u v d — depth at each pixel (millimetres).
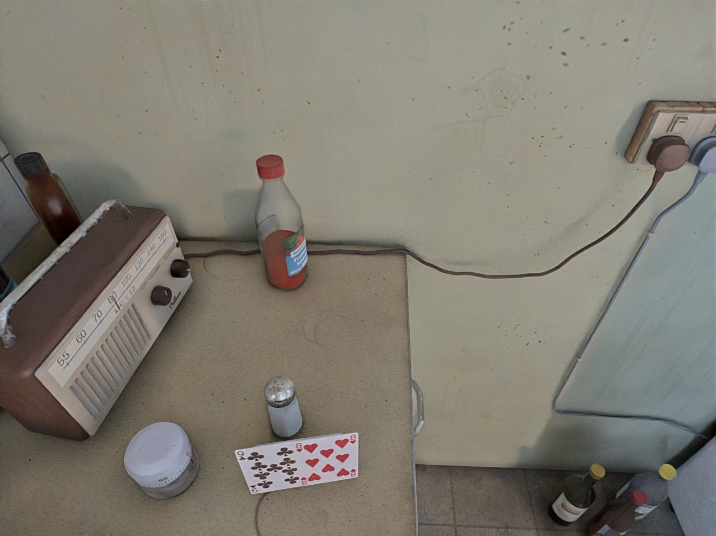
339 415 548
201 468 501
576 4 520
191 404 557
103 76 599
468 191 702
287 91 603
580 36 543
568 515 1217
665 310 873
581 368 1017
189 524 460
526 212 725
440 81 587
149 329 593
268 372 591
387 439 526
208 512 468
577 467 1374
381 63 574
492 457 1348
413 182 694
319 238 780
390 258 754
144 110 629
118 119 640
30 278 450
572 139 636
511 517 1292
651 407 1120
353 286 706
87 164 694
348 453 461
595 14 527
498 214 730
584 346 947
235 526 459
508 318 907
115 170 699
